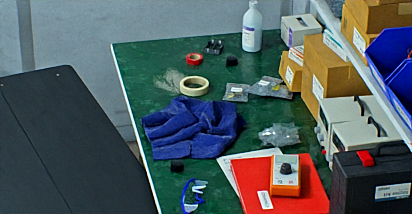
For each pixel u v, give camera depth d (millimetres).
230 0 4925
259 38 4192
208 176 3508
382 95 2965
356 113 3548
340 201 3154
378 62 3040
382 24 3065
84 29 4850
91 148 3759
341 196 3140
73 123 3895
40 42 4838
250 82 4017
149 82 4012
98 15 4831
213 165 3561
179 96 3834
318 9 3426
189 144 3641
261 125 3768
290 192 3351
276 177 3380
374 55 3026
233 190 3444
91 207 3473
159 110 3847
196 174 3517
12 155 3720
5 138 3809
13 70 4878
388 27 3073
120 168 3659
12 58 4849
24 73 4195
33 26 4794
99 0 4797
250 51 4209
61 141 3795
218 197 3412
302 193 3387
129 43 4266
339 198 3161
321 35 3807
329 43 3726
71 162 3686
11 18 4755
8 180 3596
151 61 4146
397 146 3210
